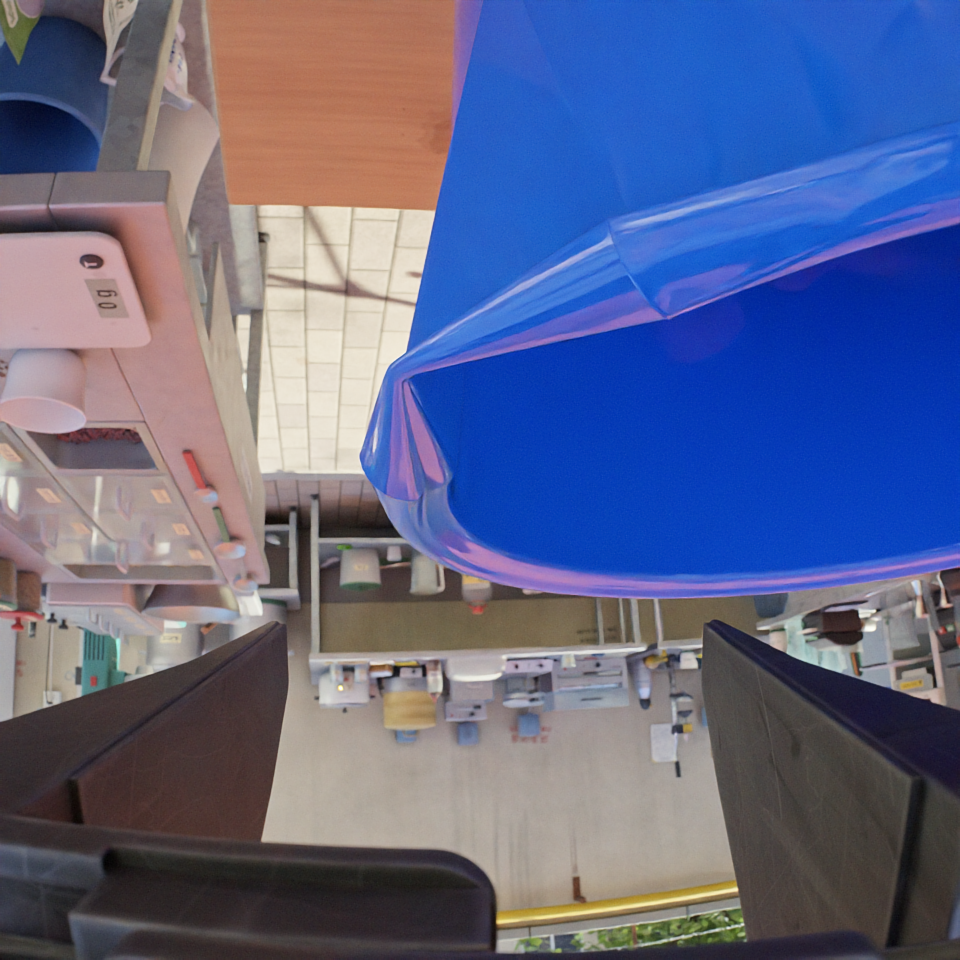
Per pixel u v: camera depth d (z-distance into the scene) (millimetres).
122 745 80
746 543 310
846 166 83
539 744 4376
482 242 134
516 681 4289
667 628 4714
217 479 1085
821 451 318
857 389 319
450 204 142
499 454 251
